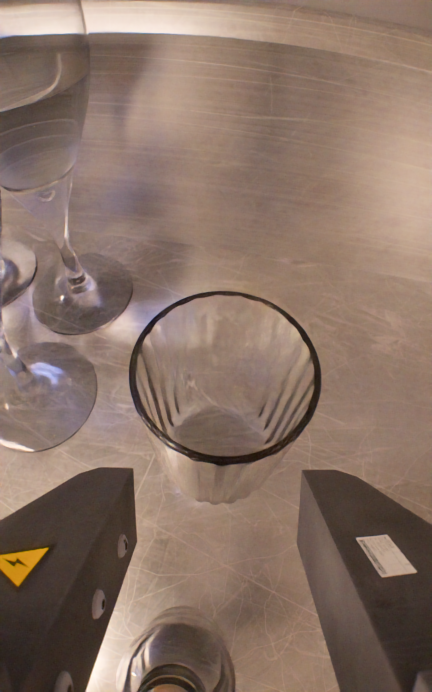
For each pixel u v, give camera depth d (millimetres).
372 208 242
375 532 75
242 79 187
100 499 89
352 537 74
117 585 86
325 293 276
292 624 165
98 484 97
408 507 197
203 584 175
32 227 305
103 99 206
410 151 203
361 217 249
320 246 278
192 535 187
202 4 165
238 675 152
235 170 236
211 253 293
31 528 75
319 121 199
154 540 185
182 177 246
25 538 72
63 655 52
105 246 294
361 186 229
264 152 222
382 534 74
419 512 195
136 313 260
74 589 60
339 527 78
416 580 60
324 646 160
